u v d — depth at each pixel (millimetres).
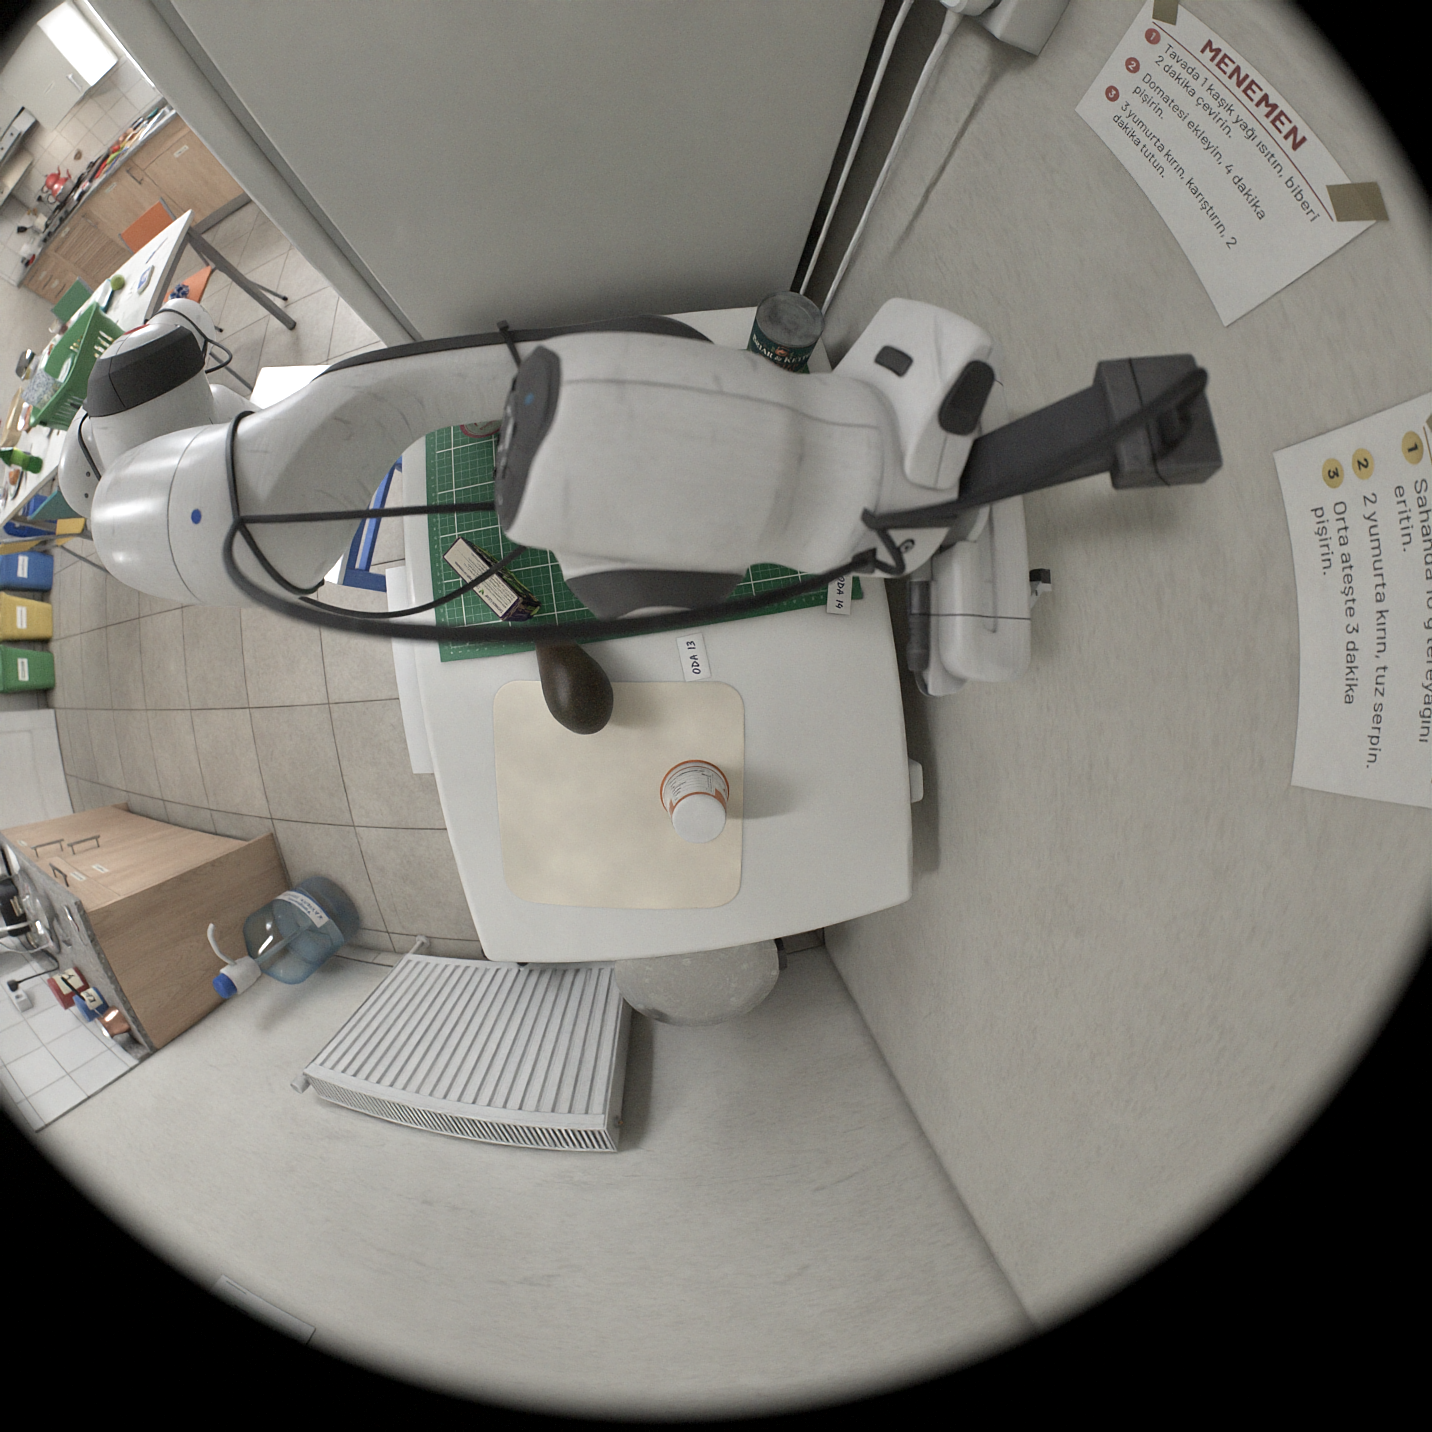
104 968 336
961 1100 325
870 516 162
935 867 529
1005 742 392
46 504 571
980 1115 270
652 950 441
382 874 1234
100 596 1353
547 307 585
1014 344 303
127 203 1015
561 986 956
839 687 476
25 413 662
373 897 1221
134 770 1251
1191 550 175
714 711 474
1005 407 237
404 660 499
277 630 1333
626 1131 533
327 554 227
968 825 455
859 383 180
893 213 403
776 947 694
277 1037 619
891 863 450
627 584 203
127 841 841
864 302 535
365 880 1229
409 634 85
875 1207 244
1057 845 298
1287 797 87
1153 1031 114
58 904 343
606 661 482
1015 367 311
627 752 469
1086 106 126
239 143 193
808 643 482
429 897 1227
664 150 356
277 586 203
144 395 182
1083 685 284
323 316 1483
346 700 1306
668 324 245
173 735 1279
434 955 1196
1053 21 95
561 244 471
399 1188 282
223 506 170
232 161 206
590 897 449
